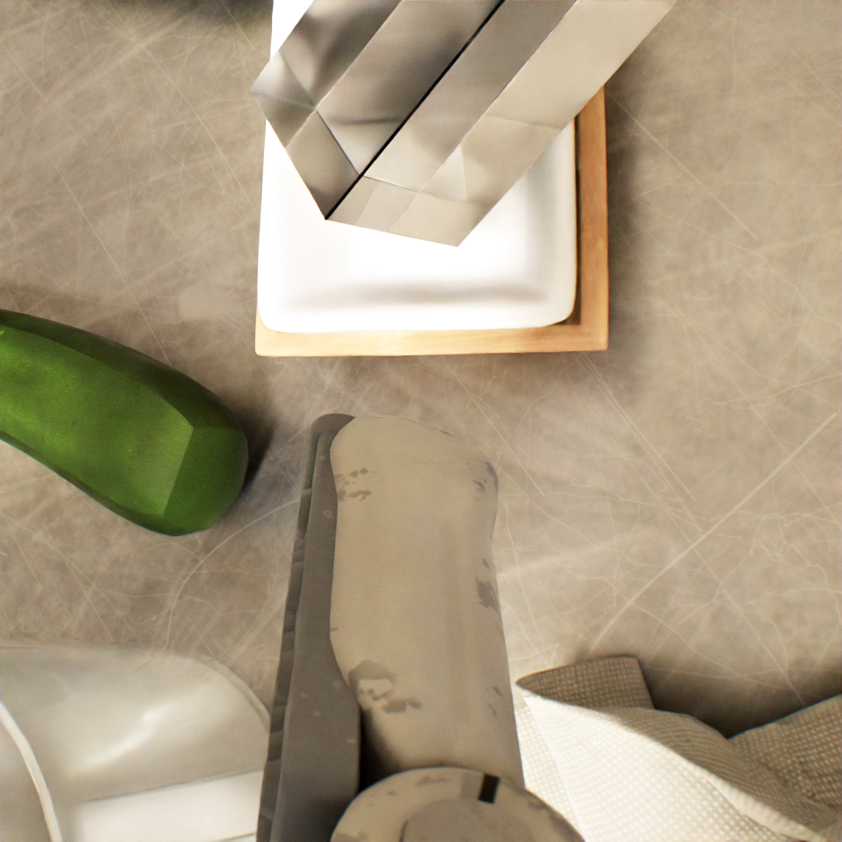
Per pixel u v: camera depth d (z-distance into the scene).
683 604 0.295
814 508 0.285
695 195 0.318
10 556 0.398
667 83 0.328
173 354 0.386
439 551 0.068
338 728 0.055
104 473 0.327
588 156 0.299
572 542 0.313
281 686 0.062
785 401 0.294
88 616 0.379
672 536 0.301
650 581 0.301
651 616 0.298
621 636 0.301
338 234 0.337
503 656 0.062
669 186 0.322
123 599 0.374
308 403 0.359
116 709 0.366
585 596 0.308
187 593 0.364
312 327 0.312
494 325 0.289
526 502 0.321
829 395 0.289
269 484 0.359
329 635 0.061
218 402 0.333
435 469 0.075
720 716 0.284
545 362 0.328
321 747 0.053
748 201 0.310
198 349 0.382
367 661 0.058
